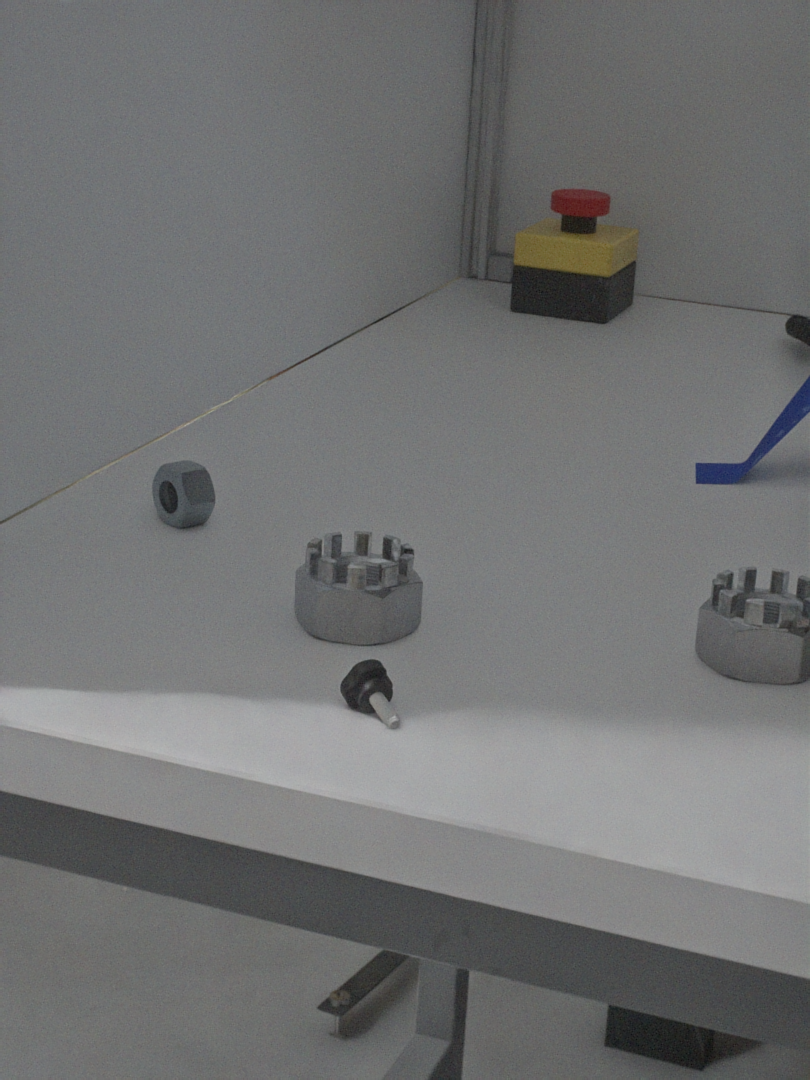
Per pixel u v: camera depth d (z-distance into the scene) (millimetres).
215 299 1144
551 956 722
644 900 691
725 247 1468
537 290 1417
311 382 1228
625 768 754
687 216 1472
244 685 806
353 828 723
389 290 1394
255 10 1131
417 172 1407
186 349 1121
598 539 990
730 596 833
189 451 1087
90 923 2261
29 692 789
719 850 698
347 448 1107
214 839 746
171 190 1074
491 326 1385
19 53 916
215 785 738
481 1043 2082
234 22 1110
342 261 1308
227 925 2272
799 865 691
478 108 1482
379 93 1319
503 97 1487
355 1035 2083
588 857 694
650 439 1154
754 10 1415
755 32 1419
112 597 886
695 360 1328
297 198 1226
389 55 1325
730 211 1460
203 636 850
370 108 1309
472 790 731
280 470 1065
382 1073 2024
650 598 919
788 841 707
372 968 2130
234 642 846
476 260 1520
